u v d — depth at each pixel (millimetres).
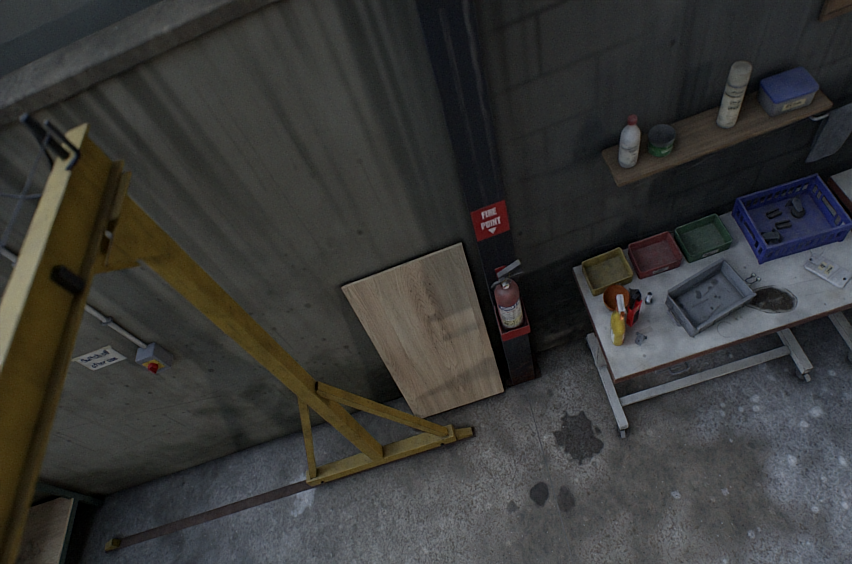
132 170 1566
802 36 1669
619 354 2110
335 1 1303
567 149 1848
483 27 1433
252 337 1723
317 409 2235
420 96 1562
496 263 2037
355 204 1852
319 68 1432
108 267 1246
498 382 2892
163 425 2852
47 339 975
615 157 1848
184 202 1697
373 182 1789
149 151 1528
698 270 2191
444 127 1668
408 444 2874
